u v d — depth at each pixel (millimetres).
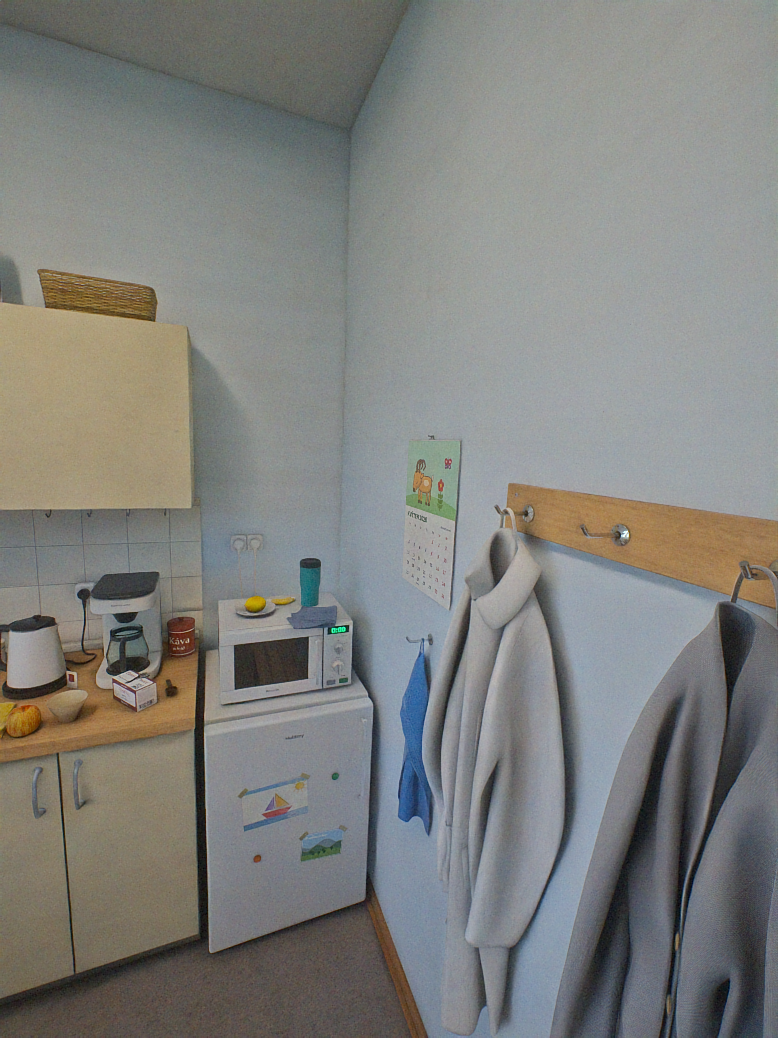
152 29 1417
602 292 683
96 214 1579
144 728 1308
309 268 1862
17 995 1384
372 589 1685
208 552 1896
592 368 703
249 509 1929
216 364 1793
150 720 1332
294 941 1581
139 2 1331
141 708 1379
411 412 1333
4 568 1640
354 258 1818
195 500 1838
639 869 522
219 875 1457
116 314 1437
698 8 544
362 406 1757
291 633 1535
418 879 1346
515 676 796
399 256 1396
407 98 1321
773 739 411
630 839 502
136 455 1463
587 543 694
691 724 473
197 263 1714
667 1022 507
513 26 866
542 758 797
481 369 988
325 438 1999
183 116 1625
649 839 515
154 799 1373
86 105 1523
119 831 1350
